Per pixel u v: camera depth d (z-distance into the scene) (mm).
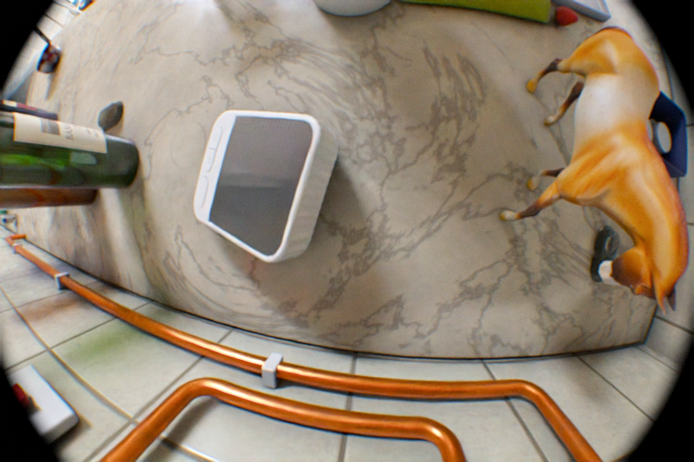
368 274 217
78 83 250
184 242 241
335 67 199
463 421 136
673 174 119
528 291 198
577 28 151
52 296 189
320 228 218
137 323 186
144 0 216
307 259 223
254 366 170
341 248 217
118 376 128
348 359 220
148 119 232
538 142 181
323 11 192
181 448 92
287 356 214
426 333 216
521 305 200
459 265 205
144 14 218
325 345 232
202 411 126
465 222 200
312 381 164
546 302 196
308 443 119
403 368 208
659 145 126
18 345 93
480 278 204
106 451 67
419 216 205
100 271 275
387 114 199
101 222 263
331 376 165
